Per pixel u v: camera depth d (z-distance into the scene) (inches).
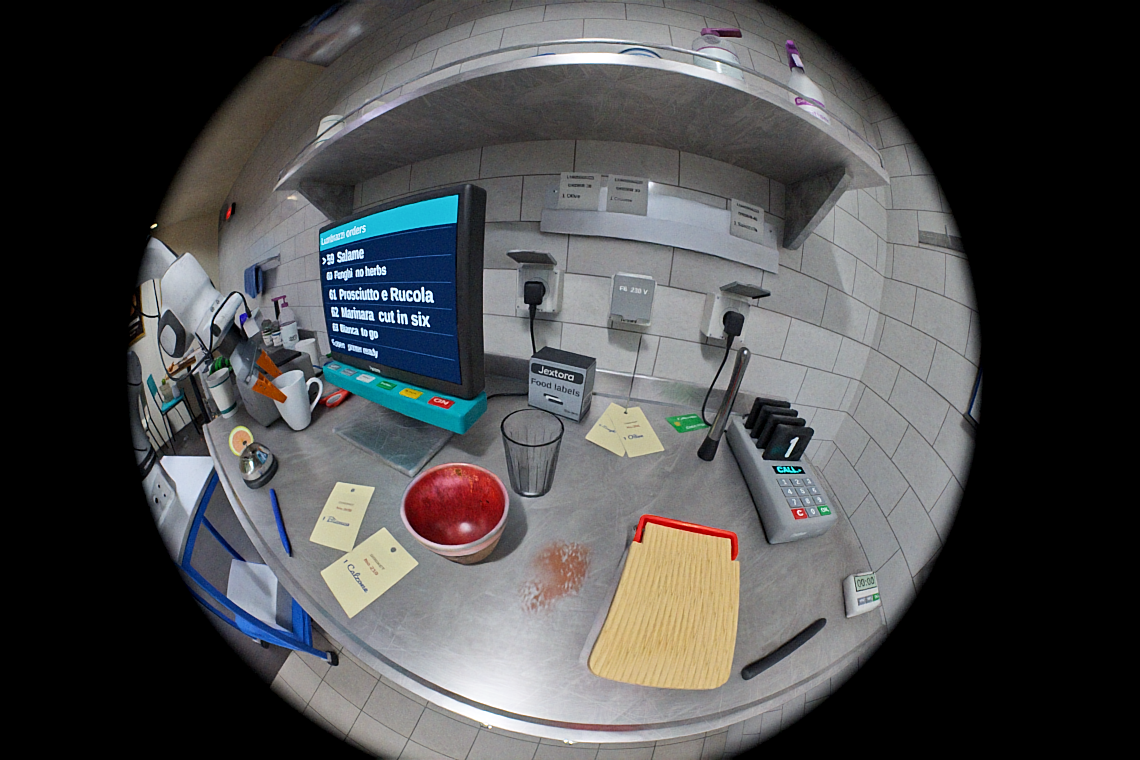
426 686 3.32
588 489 13.48
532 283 18.32
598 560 9.50
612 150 15.67
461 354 12.08
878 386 12.83
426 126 11.86
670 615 4.47
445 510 9.86
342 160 13.02
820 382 17.92
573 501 12.67
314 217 23.18
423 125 11.61
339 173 15.49
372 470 12.58
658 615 4.52
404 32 9.34
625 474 14.60
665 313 19.97
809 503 8.61
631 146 15.18
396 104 8.19
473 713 2.74
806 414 19.51
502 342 24.20
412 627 5.54
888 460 9.46
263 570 12.50
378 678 12.11
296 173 11.16
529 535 10.61
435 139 14.33
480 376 13.44
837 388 17.40
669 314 19.92
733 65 4.37
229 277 38.88
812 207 10.03
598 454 16.20
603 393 23.20
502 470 14.37
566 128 13.87
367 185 20.30
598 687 4.17
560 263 20.33
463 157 17.90
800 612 4.49
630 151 15.39
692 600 4.76
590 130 13.87
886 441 10.39
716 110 7.60
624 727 2.34
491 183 18.61
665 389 21.77
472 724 9.61
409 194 20.13
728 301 16.50
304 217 23.50
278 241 26.52
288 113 14.54
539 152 16.82
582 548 10.07
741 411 20.76
